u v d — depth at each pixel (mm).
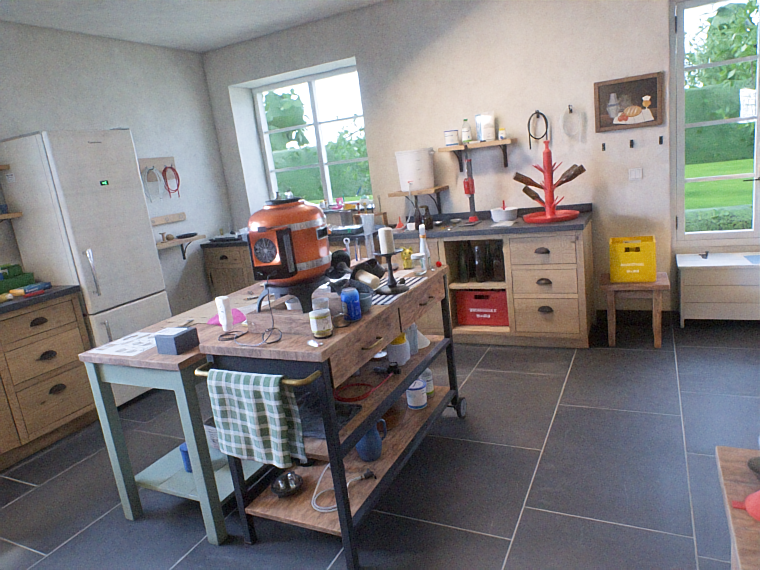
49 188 3265
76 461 2987
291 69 4707
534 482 2291
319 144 5161
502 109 4001
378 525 2147
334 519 1954
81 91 4012
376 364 2586
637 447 2448
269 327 1959
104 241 3472
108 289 3494
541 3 3708
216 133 5253
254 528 2138
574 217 3617
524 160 4024
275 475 2288
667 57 3465
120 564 2112
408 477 2442
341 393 2308
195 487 2289
